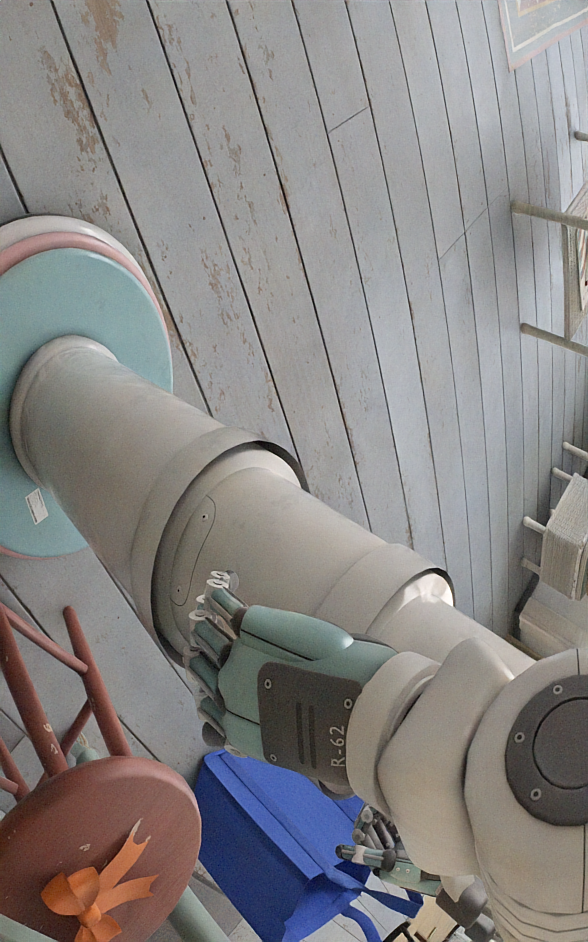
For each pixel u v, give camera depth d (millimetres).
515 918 113
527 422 2146
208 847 1281
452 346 1569
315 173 1039
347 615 304
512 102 1459
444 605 325
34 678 922
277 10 852
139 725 1139
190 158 849
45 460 552
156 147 801
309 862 1112
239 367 1058
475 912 180
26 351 620
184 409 485
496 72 1359
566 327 1708
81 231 679
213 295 968
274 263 1040
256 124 911
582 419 2739
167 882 608
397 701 161
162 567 393
